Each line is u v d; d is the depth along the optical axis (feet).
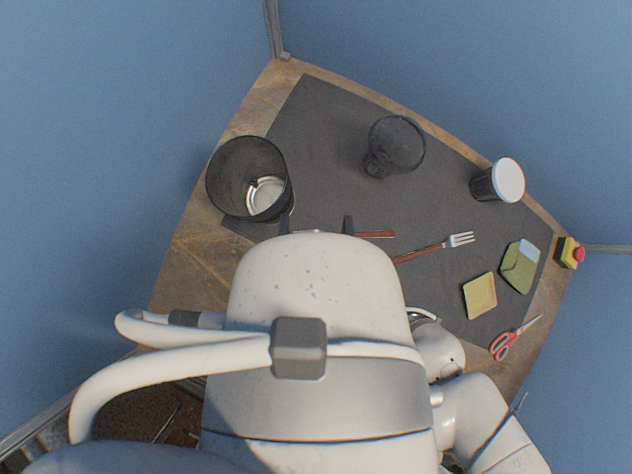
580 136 0.773
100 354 1.100
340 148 1.593
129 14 0.452
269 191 1.579
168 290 1.593
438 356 0.942
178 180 1.343
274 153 1.065
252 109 1.584
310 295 0.262
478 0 0.554
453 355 0.925
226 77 1.225
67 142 0.524
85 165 0.647
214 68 1.074
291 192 1.260
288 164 1.590
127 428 2.363
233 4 0.847
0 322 0.387
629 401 0.510
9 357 0.419
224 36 0.969
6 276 0.410
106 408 2.232
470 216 1.611
